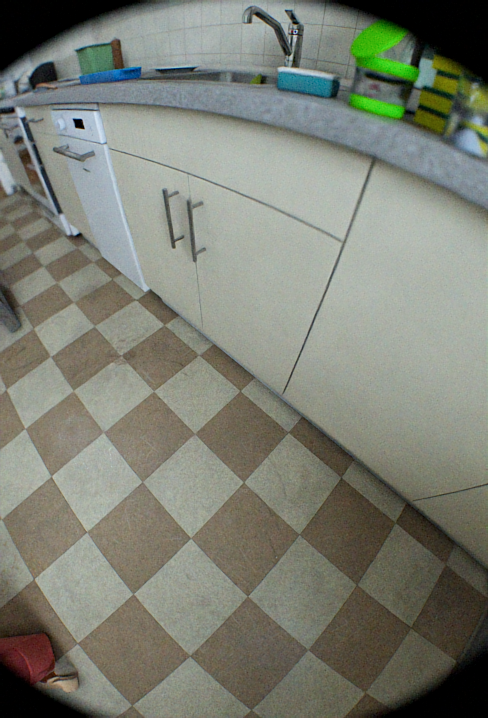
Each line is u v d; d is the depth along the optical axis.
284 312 0.620
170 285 0.980
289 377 0.790
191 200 0.542
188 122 0.441
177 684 0.542
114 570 0.710
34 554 0.706
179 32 0.735
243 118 0.368
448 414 0.446
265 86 0.343
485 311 0.302
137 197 0.748
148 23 0.758
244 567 0.737
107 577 0.697
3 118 1.101
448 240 0.288
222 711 0.501
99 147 0.688
